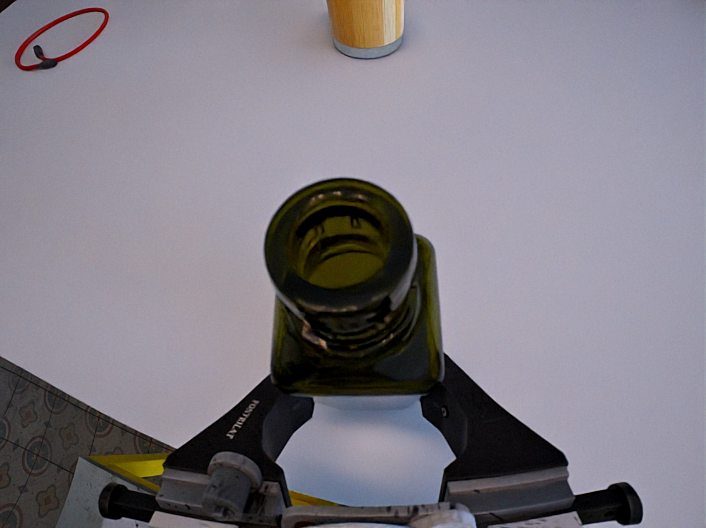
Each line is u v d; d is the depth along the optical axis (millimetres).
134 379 258
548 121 323
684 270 251
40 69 469
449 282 269
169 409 248
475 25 392
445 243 282
